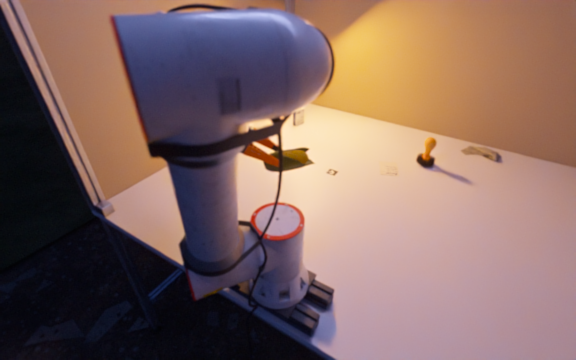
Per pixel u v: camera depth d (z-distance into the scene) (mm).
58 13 805
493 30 1250
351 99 1722
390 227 1006
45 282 1707
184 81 263
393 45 1473
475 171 1291
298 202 1101
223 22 280
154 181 1187
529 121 1337
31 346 1426
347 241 951
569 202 1133
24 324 1510
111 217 1018
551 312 769
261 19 295
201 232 462
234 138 331
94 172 1020
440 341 704
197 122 293
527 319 753
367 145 1456
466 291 814
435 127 1558
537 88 1267
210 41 269
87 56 895
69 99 890
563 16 1126
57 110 845
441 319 748
